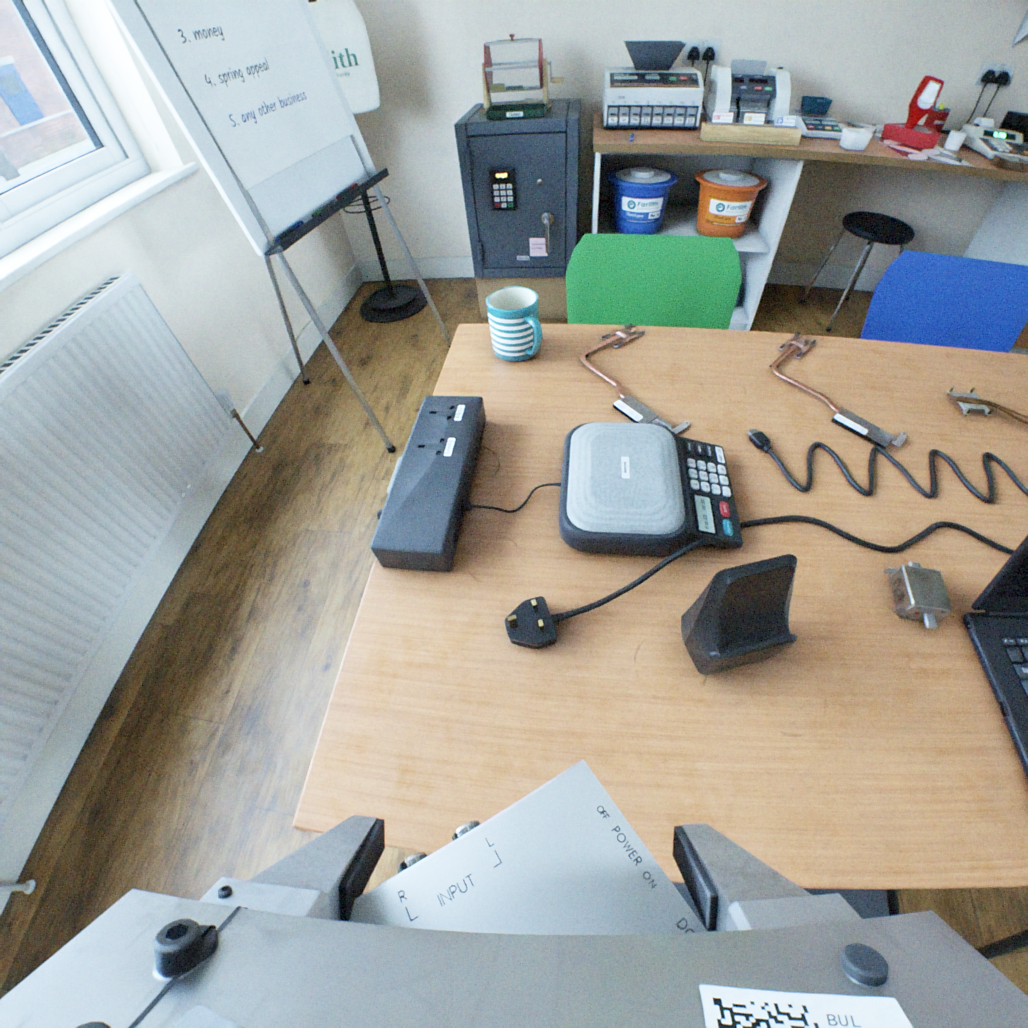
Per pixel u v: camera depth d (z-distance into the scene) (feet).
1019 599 1.310
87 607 3.416
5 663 2.763
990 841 1.027
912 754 1.186
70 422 3.186
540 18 5.104
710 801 1.175
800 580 1.558
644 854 0.312
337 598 4.335
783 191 5.113
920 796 1.118
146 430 3.905
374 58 5.592
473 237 6.121
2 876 2.789
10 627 2.799
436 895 0.295
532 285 6.690
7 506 2.779
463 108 6.046
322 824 1.194
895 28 4.589
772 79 4.765
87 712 3.594
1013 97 4.830
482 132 5.039
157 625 4.248
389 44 5.450
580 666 1.436
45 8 2.950
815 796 1.153
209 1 2.808
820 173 6.100
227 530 4.933
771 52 5.054
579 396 2.226
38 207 3.238
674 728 1.301
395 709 1.386
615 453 1.765
